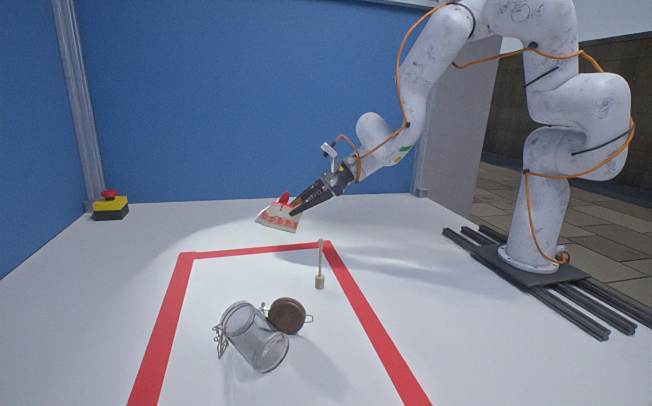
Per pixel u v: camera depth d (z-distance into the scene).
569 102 0.559
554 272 0.705
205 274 0.677
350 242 0.862
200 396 0.406
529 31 0.538
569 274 0.699
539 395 0.432
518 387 0.442
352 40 1.112
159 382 0.422
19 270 0.658
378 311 0.587
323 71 1.116
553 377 0.462
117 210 0.922
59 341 0.482
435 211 1.142
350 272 0.713
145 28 0.938
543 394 0.433
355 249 0.824
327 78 1.127
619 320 0.564
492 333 0.545
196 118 1.048
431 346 0.509
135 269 0.683
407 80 0.649
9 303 0.559
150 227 0.893
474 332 0.545
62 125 0.867
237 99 1.065
